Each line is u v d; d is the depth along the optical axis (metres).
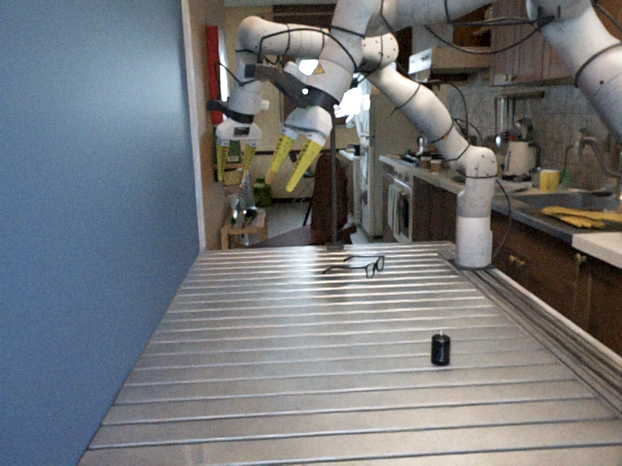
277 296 1.381
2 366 0.552
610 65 0.743
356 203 6.487
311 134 0.902
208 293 1.419
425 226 3.449
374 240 5.450
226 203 3.651
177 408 0.865
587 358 0.956
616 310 1.511
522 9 2.504
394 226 4.009
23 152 0.614
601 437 0.762
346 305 1.304
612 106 0.738
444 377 0.942
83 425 0.759
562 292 1.787
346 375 0.969
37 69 0.658
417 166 3.721
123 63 1.024
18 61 0.611
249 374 0.972
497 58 2.805
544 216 1.952
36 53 0.657
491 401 0.863
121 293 0.956
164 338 1.139
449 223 2.962
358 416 0.829
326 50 0.927
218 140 1.270
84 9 0.827
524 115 3.168
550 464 0.707
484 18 3.523
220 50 3.004
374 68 1.326
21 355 0.591
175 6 1.578
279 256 1.767
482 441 0.759
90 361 0.795
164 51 1.399
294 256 1.762
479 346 1.061
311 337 1.124
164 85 1.383
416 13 0.893
